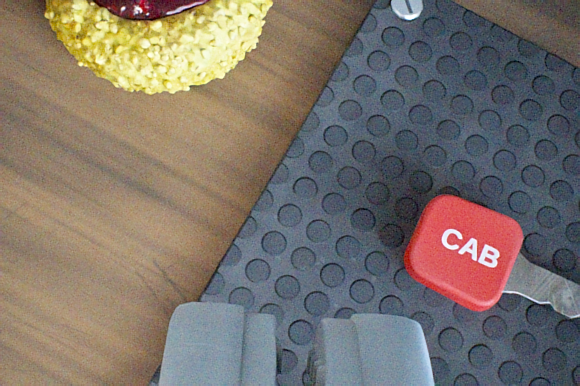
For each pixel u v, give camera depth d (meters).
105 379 0.256
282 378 0.256
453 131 0.279
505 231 0.265
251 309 0.260
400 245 0.269
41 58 0.279
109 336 0.259
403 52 0.285
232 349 0.104
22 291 0.260
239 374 0.101
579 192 0.278
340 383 0.101
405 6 0.287
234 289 0.261
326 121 0.277
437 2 0.290
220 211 0.271
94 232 0.266
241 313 0.110
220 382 0.099
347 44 0.288
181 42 0.264
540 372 0.263
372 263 0.267
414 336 0.110
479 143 0.279
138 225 0.268
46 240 0.265
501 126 0.281
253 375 0.101
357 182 0.273
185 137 0.276
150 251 0.266
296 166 0.272
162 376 0.104
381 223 0.270
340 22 0.290
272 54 0.285
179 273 0.265
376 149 0.276
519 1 0.297
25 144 0.271
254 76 0.283
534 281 0.265
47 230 0.265
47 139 0.272
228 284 0.262
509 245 0.264
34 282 0.261
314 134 0.275
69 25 0.266
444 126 0.280
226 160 0.275
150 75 0.266
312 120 0.276
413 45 0.286
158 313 0.262
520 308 0.267
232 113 0.279
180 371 0.101
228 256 0.264
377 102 0.280
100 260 0.264
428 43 0.286
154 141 0.275
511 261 0.263
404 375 0.103
